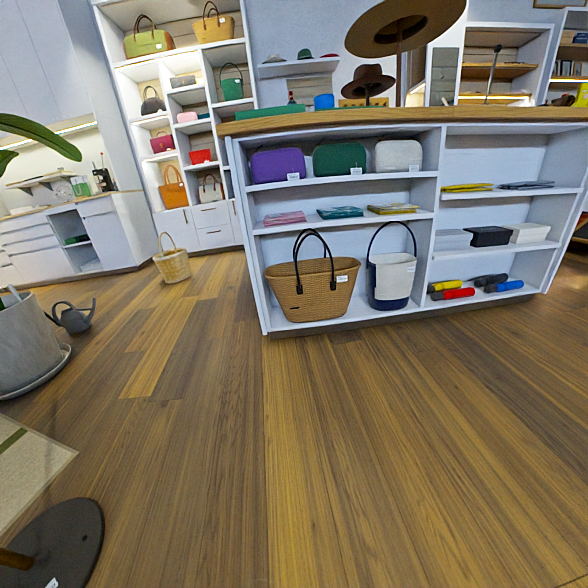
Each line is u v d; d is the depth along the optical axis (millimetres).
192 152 2248
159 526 462
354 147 781
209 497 518
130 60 1740
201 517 478
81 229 2560
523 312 1032
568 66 2038
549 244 913
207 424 719
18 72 1643
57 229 2230
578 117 655
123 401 824
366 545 407
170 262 1870
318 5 1901
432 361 853
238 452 626
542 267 1017
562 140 835
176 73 2076
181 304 1568
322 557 398
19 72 1644
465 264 1180
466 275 1213
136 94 2091
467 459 523
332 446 617
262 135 696
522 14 1943
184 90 1900
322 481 534
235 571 388
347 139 882
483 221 1068
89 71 1789
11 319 818
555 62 2022
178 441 666
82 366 1036
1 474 564
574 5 1880
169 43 1784
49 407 807
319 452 606
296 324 1058
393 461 554
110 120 2070
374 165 822
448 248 960
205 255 2672
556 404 600
